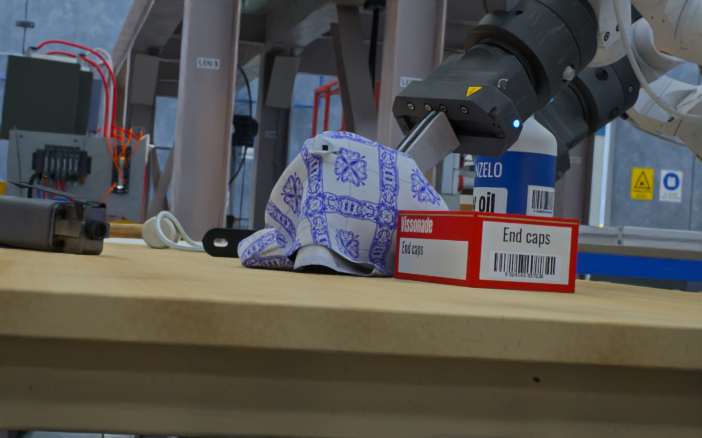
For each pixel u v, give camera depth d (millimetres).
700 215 26270
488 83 1039
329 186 971
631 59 1095
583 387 581
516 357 532
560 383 579
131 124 9438
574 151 9520
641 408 587
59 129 4633
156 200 12377
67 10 23604
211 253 1312
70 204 1073
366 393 560
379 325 520
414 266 956
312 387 555
